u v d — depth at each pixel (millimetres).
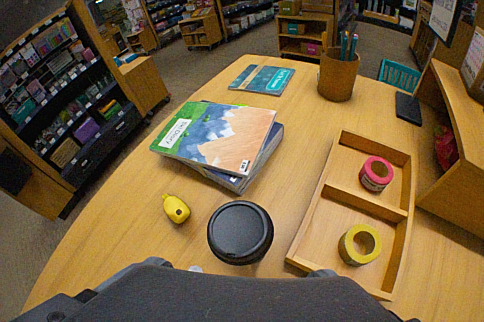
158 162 381
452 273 149
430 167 258
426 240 194
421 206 221
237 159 287
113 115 1381
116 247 281
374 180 235
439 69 235
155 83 1664
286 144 349
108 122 1321
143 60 1462
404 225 193
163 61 2882
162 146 335
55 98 1081
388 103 372
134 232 294
